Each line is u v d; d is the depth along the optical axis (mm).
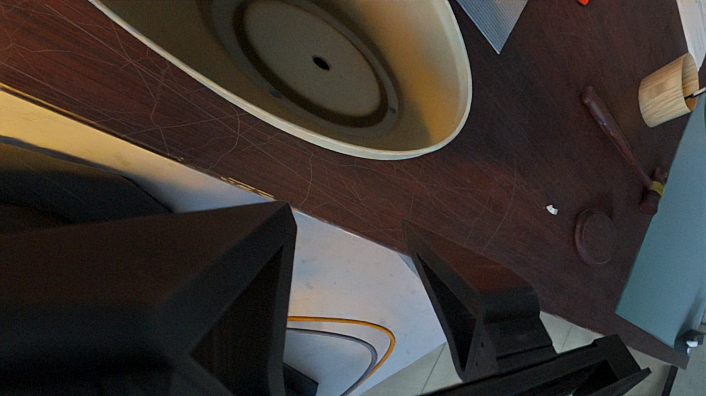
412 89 211
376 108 204
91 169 166
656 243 634
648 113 476
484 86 271
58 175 160
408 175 238
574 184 393
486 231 304
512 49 285
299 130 130
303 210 194
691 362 2671
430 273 93
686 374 2660
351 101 192
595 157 416
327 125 192
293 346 255
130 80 139
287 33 165
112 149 173
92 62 131
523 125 312
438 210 262
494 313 67
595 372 94
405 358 333
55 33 124
